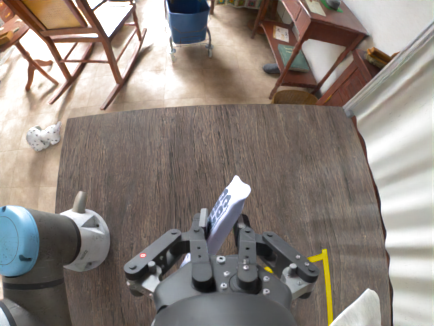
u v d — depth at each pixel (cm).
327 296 35.5
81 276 32.0
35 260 16.8
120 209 37.6
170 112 45.9
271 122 48.0
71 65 141.8
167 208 38.9
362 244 40.1
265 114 48.6
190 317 6.4
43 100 128.1
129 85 139.2
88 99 132.0
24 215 17.3
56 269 19.6
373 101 44.9
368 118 46.5
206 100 140.8
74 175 38.6
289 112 49.7
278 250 13.7
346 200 43.4
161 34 161.6
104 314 30.2
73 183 38.0
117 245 35.2
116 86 130.5
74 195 37.2
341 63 111.2
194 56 154.8
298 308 34.4
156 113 45.5
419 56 28.1
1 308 11.9
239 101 143.5
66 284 30.9
